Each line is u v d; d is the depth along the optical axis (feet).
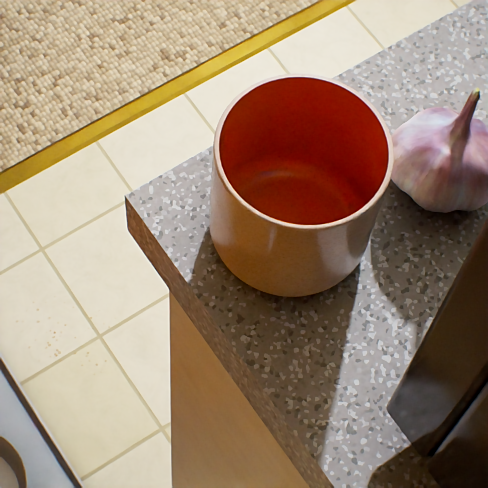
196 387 2.183
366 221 1.637
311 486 1.806
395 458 1.712
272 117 1.787
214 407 2.134
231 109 1.663
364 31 5.746
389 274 1.847
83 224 5.181
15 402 4.781
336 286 1.833
